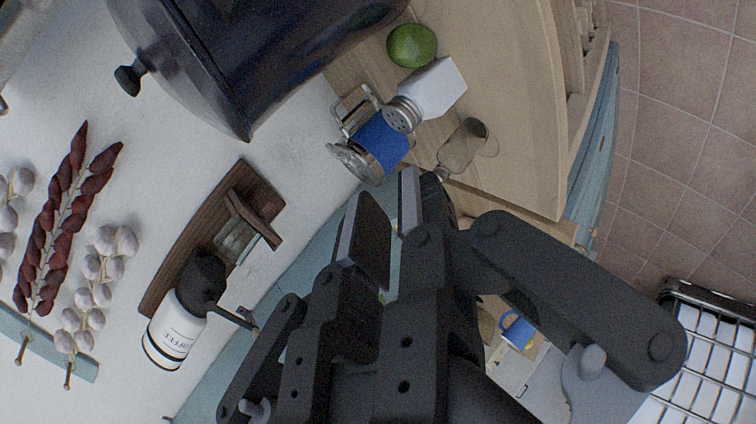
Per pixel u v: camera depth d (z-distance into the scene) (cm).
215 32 10.5
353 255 9.0
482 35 21.7
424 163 53.1
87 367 27.7
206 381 52.4
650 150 75.0
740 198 37.0
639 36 46.4
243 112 16.5
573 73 38.1
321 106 54.3
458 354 6.4
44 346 18.5
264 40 13.5
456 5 20.4
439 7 21.8
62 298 24.2
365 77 42.0
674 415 51.1
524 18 16.8
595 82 40.8
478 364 6.4
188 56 10.2
